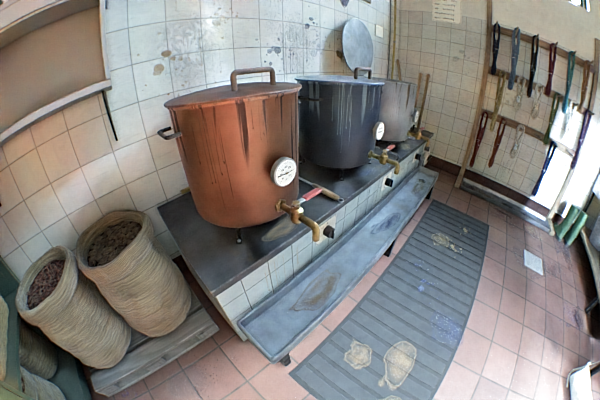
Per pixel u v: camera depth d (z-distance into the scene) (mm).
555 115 904
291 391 630
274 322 720
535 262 961
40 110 237
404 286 1005
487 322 746
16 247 358
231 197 595
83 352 397
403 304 920
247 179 575
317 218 799
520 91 1087
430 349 710
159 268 628
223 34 748
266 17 836
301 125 994
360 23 1194
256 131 515
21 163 338
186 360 697
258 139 529
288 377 679
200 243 693
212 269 605
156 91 674
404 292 976
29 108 301
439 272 1051
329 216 845
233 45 807
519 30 796
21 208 369
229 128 486
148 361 585
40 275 392
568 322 515
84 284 498
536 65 862
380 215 1218
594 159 724
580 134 760
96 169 605
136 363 562
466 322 778
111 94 546
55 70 330
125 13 427
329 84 783
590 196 813
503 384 459
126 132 651
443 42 1479
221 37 750
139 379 563
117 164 668
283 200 674
